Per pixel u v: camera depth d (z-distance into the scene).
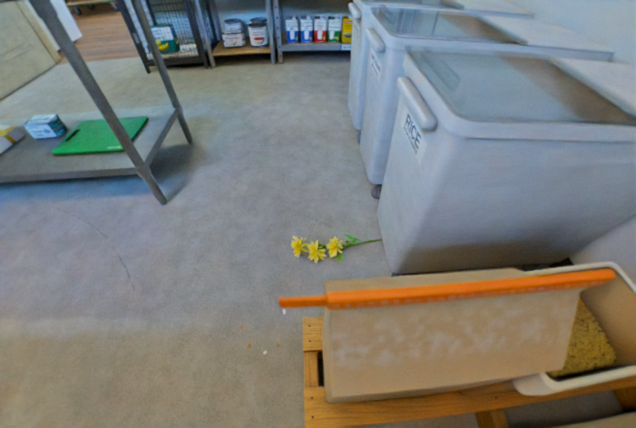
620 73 0.561
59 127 1.147
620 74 0.557
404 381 0.302
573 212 0.625
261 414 0.705
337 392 0.300
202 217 1.155
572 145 0.443
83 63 0.697
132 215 1.160
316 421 0.602
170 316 0.877
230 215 1.163
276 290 0.948
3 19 1.921
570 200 0.582
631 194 0.574
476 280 0.359
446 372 0.303
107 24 3.464
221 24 2.337
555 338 0.303
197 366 0.780
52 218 1.145
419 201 0.590
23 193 1.251
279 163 1.384
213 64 2.208
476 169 0.487
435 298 0.257
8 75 2.004
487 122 0.395
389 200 0.825
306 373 0.686
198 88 1.970
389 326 0.287
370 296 0.245
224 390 0.741
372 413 0.612
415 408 0.618
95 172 1.012
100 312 0.875
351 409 0.618
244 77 2.083
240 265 1.009
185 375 0.762
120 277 0.964
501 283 0.252
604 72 0.558
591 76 0.535
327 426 0.595
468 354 0.300
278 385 0.755
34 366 0.752
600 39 0.752
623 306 0.479
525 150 0.451
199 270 0.992
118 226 1.119
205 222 1.138
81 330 0.832
